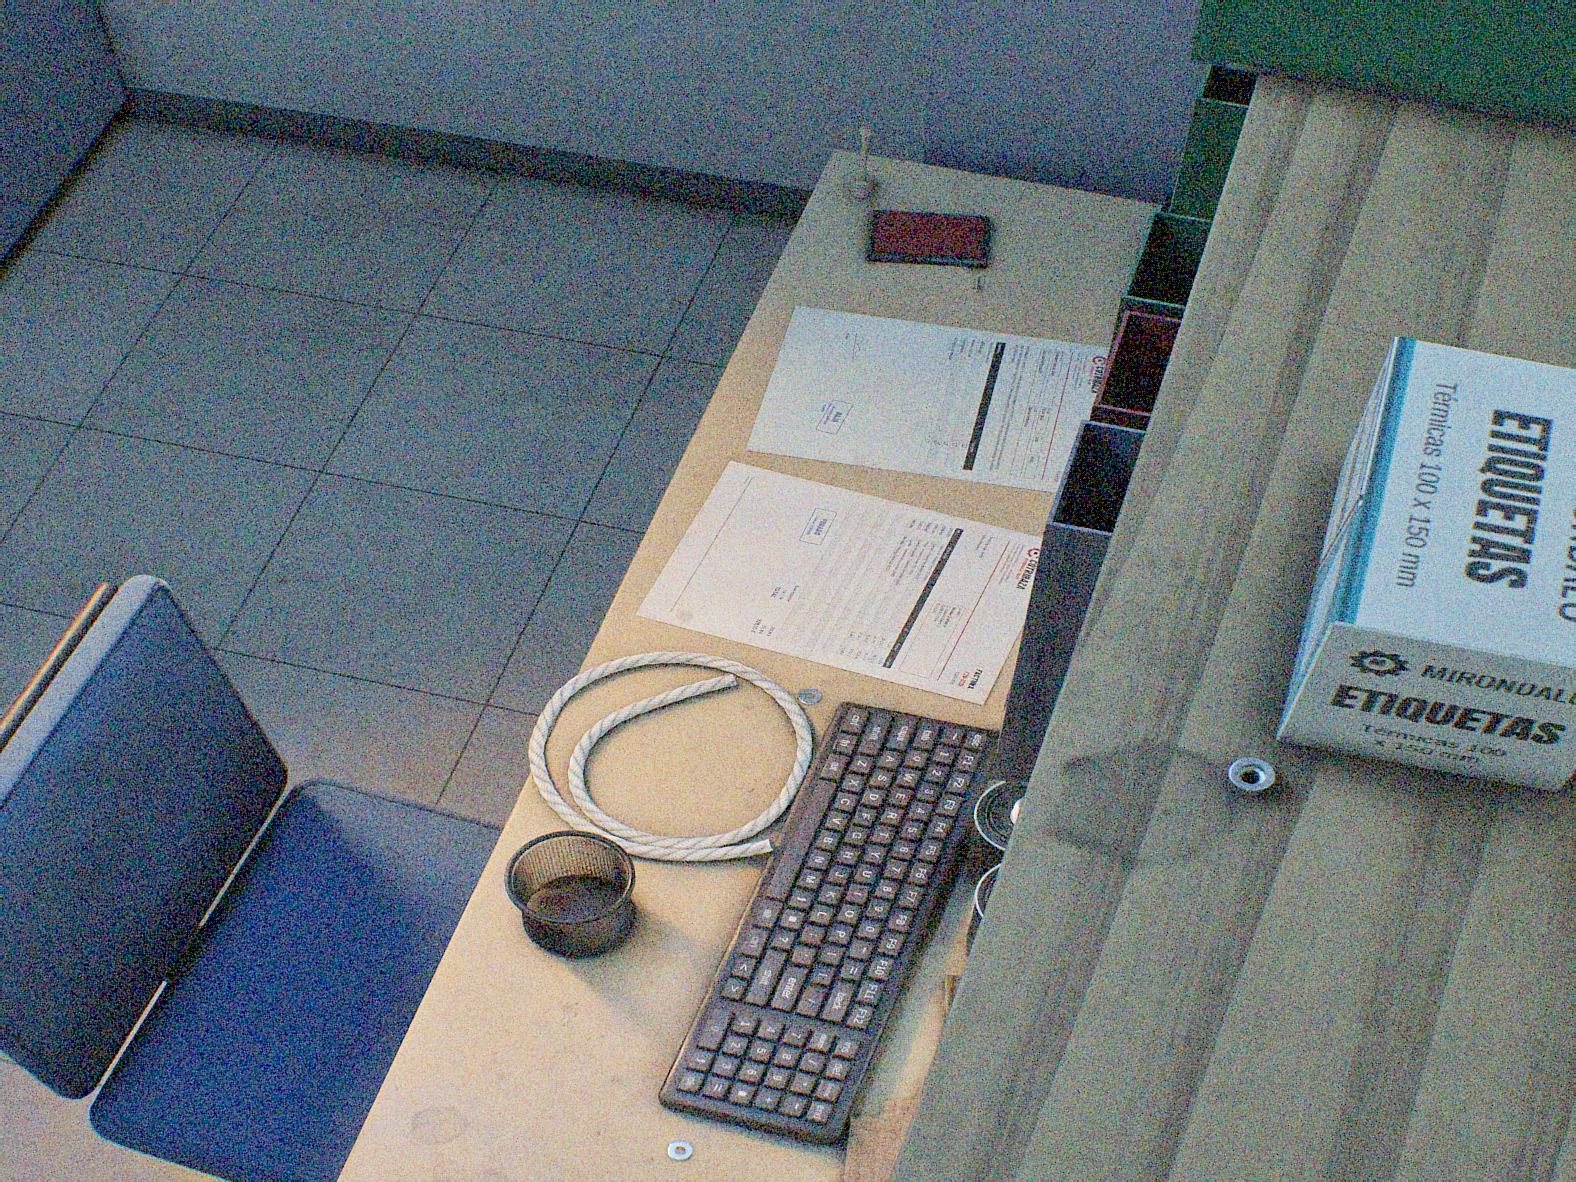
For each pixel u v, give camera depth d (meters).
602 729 1.985
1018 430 2.195
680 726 1.998
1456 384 0.911
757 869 1.916
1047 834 0.912
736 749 1.985
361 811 2.254
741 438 2.188
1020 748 1.324
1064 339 2.264
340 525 3.010
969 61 2.306
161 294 3.255
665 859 1.914
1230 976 0.875
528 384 3.154
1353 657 0.862
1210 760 0.932
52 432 3.103
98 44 3.272
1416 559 0.860
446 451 3.084
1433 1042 0.857
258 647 2.896
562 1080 1.802
